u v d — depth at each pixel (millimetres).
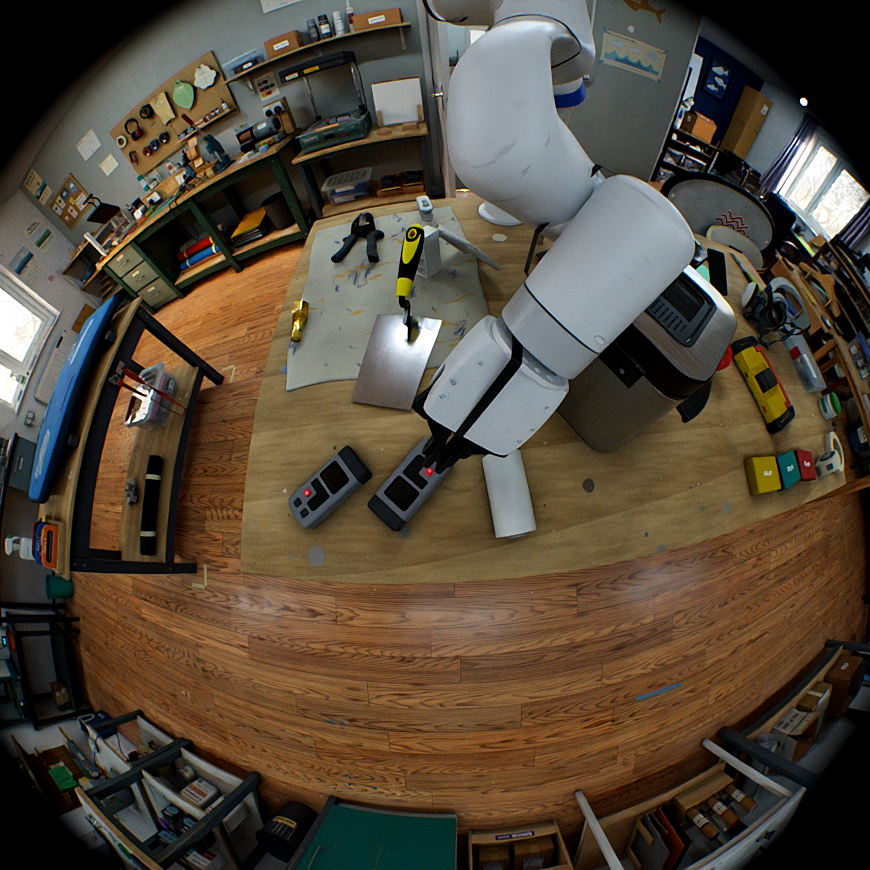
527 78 63
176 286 1870
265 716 983
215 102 760
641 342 202
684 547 1043
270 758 898
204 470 1406
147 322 925
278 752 913
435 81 961
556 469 378
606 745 803
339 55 581
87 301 1584
